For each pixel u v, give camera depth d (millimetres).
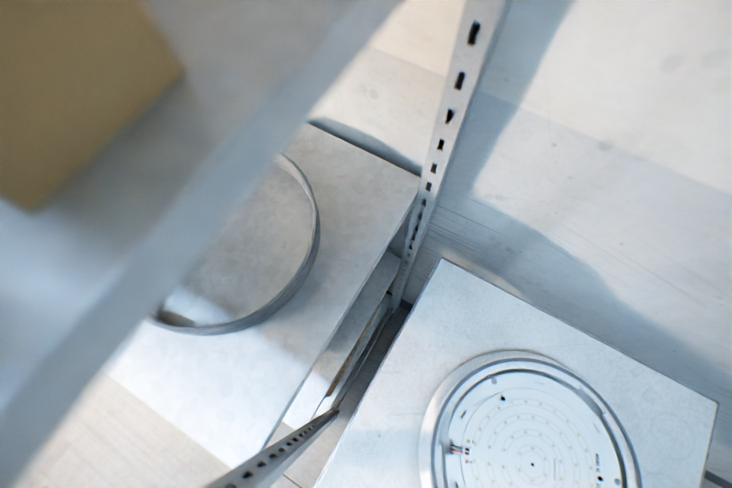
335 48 149
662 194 385
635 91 314
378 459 569
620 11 272
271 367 473
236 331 489
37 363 94
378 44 420
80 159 114
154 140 120
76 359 105
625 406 592
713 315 503
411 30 381
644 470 557
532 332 640
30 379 94
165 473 1256
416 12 361
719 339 541
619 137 357
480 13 283
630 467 515
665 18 261
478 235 666
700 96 290
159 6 146
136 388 465
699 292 480
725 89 277
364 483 557
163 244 114
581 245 530
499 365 571
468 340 637
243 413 452
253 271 523
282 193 572
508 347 631
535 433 538
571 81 336
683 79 287
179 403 458
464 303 662
